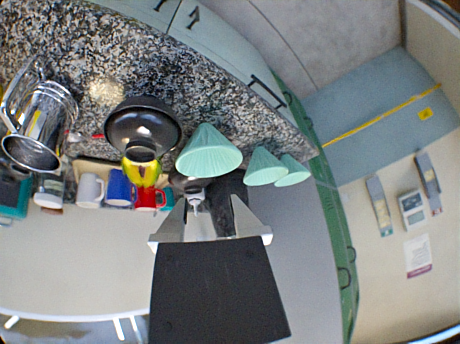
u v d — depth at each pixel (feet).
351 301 1.752
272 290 0.281
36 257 0.653
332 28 2.429
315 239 1.757
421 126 2.231
